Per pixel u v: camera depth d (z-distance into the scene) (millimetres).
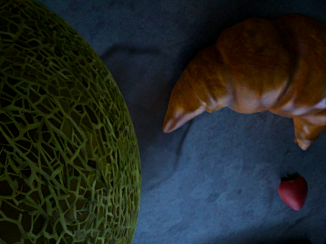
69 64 120
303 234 428
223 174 330
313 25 248
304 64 245
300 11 286
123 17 236
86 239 113
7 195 97
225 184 337
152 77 262
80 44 135
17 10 120
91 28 231
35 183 101
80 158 112
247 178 345
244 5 265
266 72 236
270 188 364
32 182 101
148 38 249
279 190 355
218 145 313
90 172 114
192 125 294
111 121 128
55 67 115
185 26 255
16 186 98
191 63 254
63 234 107
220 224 359
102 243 119
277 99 253
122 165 129
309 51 244
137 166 144
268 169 351
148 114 273
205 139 305
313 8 289
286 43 242
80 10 224
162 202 317
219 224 359
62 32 129
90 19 228
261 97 242
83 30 230
